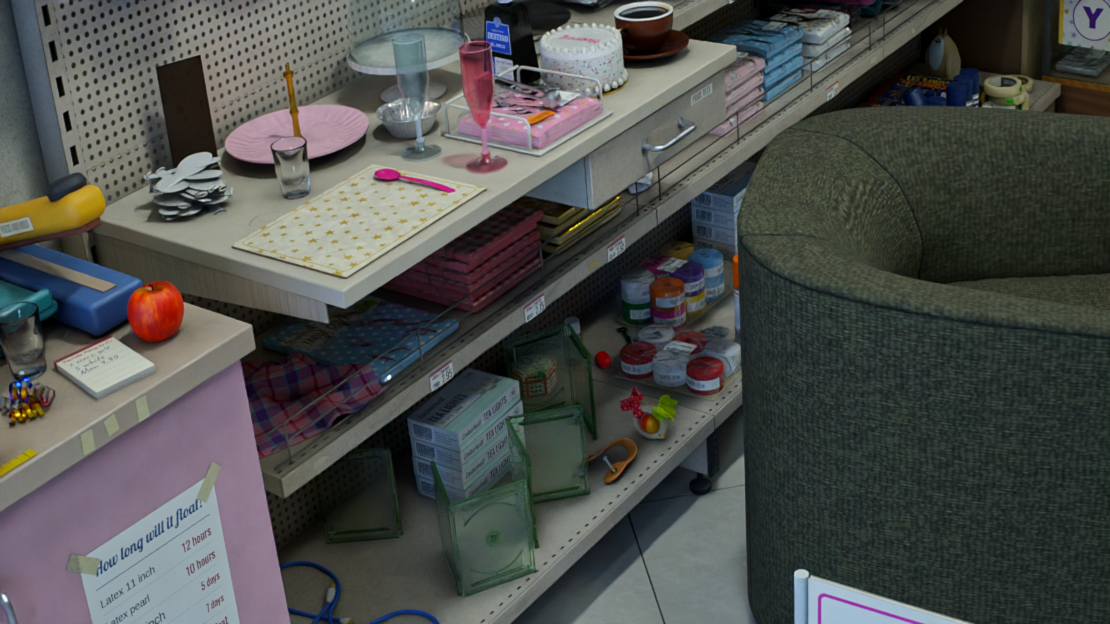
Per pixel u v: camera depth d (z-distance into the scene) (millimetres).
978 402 2147
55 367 1772
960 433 2178
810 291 2212
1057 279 2620
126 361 1754
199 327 1832
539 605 2810
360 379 2391
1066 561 2209
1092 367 2070
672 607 2767
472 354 2503
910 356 2162
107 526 1727
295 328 2560
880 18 3756
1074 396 2096
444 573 2628
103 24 2208
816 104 3343
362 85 2637
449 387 2862
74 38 2171
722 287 3400
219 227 2159
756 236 2337
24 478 1592
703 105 2593
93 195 1801
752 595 2612
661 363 3088
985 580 2265
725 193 3512
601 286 3425
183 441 1800
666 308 3267
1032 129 2678
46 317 1819
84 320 1821
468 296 2497
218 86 2413
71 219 1785
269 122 2458
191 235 2144
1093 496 2151
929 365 2154
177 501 1809
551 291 2652
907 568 2310
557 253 2744
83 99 2205
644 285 3302
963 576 2275
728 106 3164
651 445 2917
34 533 1643
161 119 2332
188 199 2200
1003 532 2221
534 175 2227
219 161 2387
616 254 2795
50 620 1682
